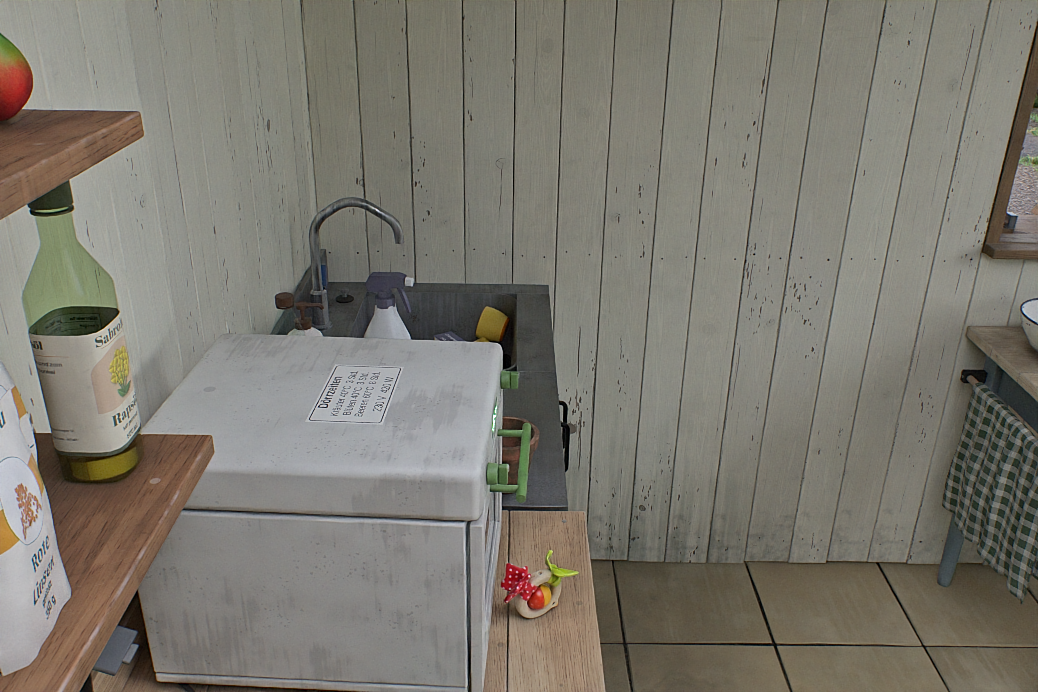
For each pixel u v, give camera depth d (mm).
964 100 2182
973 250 2342
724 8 2091
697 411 2539
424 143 2219
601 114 2192
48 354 751
